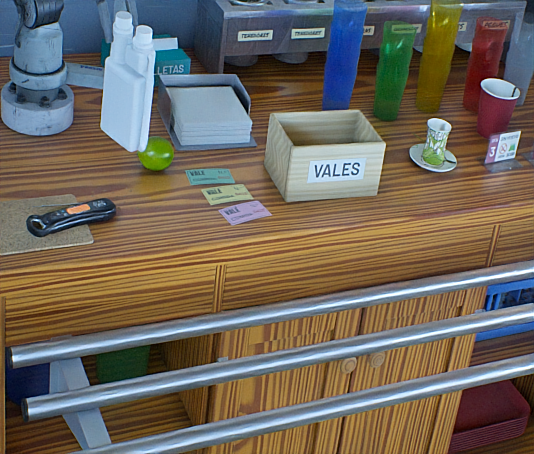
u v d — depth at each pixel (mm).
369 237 1955
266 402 2078
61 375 1733
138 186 1918
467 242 2137
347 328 2070
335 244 1926
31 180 1879
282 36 2322
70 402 1571
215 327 1779
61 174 1910
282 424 1611
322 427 2172
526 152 2273
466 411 2696
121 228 1799
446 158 2175
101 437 1555
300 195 1955
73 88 2191
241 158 2060
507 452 2685
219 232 1835
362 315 2076
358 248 2013
